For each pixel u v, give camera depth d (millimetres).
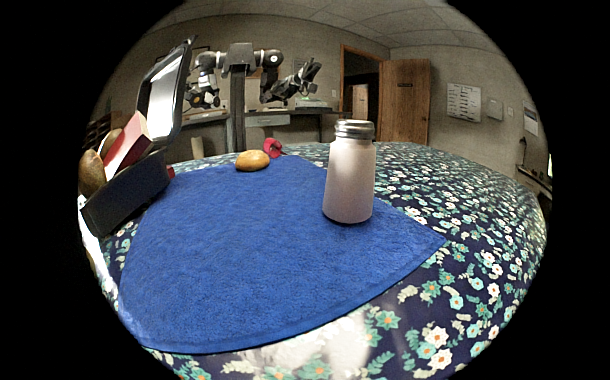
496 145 1504
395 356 63
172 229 165
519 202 239
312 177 325
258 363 61
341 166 170
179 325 68
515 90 819
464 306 83
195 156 1589
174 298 87
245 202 234
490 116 1412
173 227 168
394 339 76
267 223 192
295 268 135
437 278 119
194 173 346
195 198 238
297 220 200
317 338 83
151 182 202
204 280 112
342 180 173
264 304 102
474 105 1624
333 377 55
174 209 205
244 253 147
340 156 167
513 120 1097
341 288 117
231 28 1315
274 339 77
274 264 138
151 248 129
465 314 75
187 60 190
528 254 93
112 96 778
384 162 456
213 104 653
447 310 86
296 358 68
